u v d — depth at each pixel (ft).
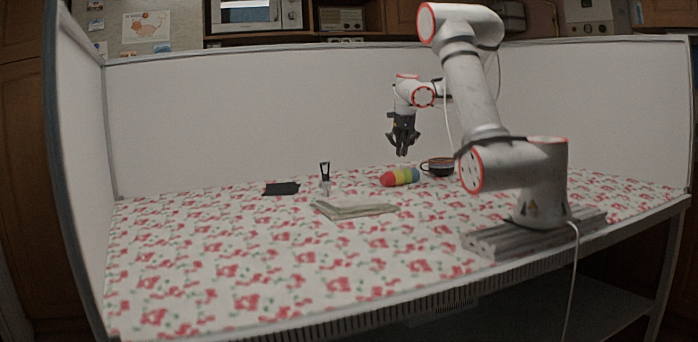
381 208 4.644
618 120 5.465
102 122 5.214
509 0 9.637
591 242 3.493
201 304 2.755
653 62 4.760
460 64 3.578
